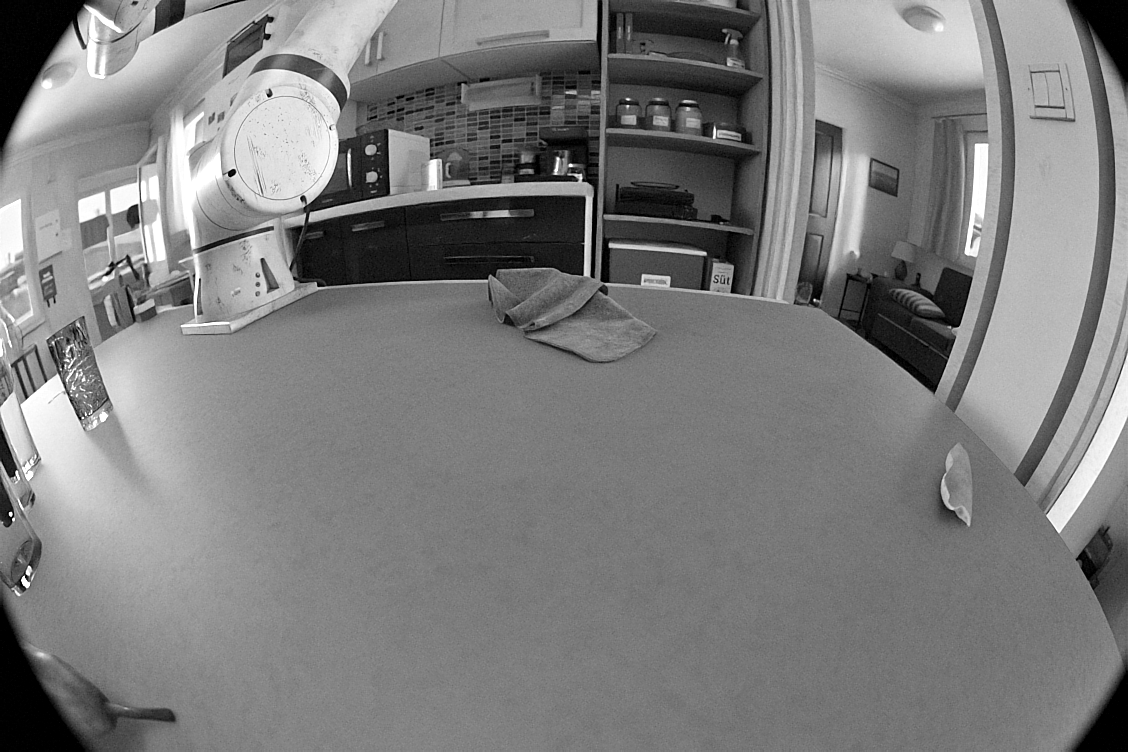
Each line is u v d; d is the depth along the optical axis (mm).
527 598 104
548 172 1290
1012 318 220
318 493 135
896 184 2325
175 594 61
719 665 80
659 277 1295
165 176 1323
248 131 191
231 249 332
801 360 283
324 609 86
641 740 61
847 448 172
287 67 199
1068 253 105
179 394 195
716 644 87
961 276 1793
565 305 327
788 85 760
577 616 99
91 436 108
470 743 58
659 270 1283
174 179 1353
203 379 223
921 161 2055
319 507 127
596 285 351
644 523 135
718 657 83
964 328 317
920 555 98
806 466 161
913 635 68
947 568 87
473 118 1296
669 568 115
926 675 51
